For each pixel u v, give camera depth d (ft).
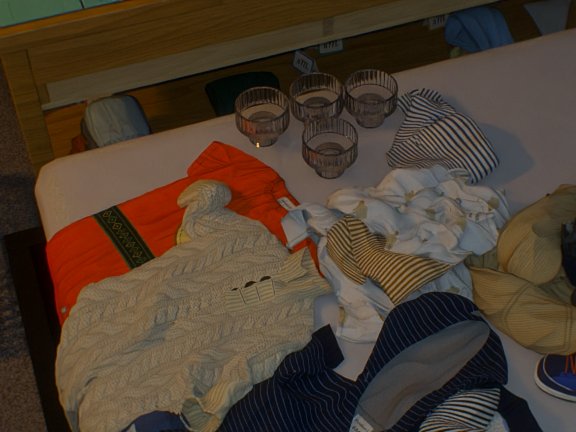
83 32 5.255
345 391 4.265
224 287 4.612
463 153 5.095
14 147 8.086
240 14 5.541
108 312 4.518
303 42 5.947
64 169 5.213
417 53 7.572
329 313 4.587
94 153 5.305
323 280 4.667
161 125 7.077
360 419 4.213
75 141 6.836
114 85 5.684
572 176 5.142
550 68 5.705
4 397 6.547
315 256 4.714
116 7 5.254
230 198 4.944
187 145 5.322
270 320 4.498
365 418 4.215
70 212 5.019
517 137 5.338
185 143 5.332
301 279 4.673
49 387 5.199
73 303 4.652
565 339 4.234
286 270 4.681
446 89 5.597
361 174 5.169
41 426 6.403
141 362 4.366
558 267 4.475
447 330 4.464
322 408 4.218
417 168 4.992
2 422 6.425
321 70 7.453
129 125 6.547
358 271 4.592
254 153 5.277
